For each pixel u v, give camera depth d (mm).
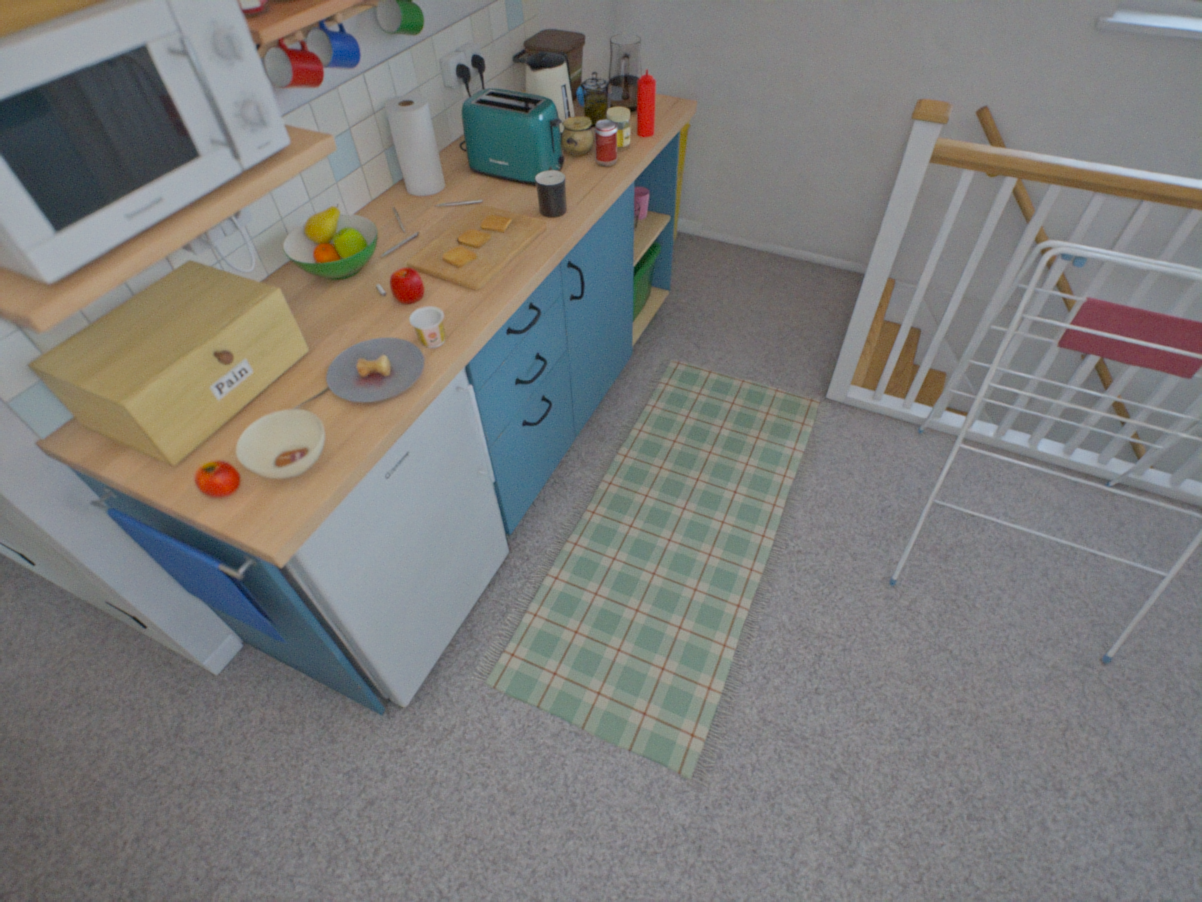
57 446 1264
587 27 2639
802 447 2410
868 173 2815
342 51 1517
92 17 817
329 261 1606
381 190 1882
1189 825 1600
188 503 1168
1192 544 1637
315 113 1602
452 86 1964
